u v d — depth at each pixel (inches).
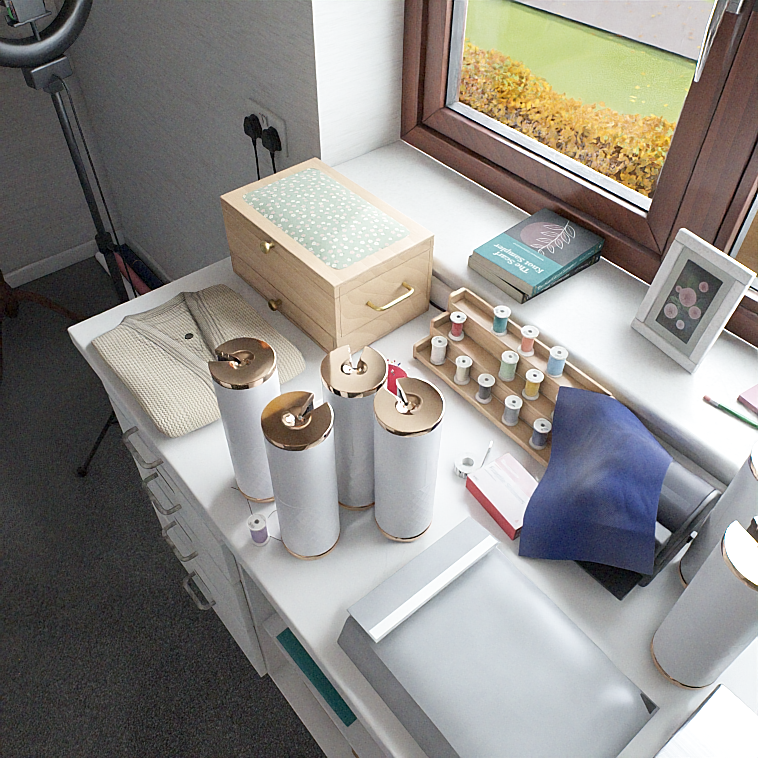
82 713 66.03
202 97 69.45
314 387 46.88
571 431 40.52
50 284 109.79
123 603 73.60
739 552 27.21
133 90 83.29
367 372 33.77
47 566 76.46
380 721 32.43
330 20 50.43
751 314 42.93
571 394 41.15
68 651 70.06
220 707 66.49
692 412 40.06
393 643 32.80
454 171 58.08
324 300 45.20
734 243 42.79
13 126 96.24
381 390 32.89
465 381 46.35
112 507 81.72
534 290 45.42
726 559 27.21
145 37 73.45
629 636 35.27
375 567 37.82
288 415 31.93
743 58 36.40
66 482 84.09
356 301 45.63
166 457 42.83
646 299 43.45
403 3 53.74
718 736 30.41
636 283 48.10
